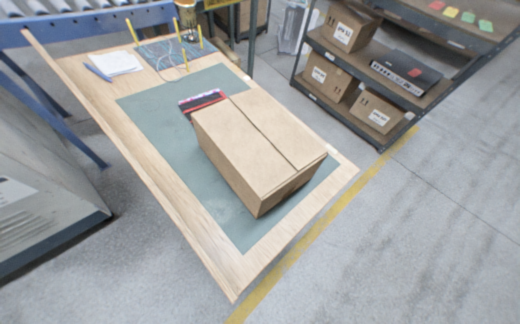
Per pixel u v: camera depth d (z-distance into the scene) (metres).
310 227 1.484
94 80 0.769
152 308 1.146
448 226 1.640
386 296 1.329
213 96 0.804
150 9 1.058
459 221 1.676
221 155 0.527
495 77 2.816
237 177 0.514
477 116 2.380
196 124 0.566
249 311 1.189
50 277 1.171
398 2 1.310
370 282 1.355
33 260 1.201
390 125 1.840
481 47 1.182
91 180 1.456
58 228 1.053
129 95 0.753
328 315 1.233
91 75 0.779
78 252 1.238
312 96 2.134
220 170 0.620
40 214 0.937
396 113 1.750
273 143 0.530
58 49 2.048
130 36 2.312
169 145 0.669
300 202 0.630
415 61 1.723
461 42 1.218
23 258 1.051
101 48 2.147
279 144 0.532
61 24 0.908
